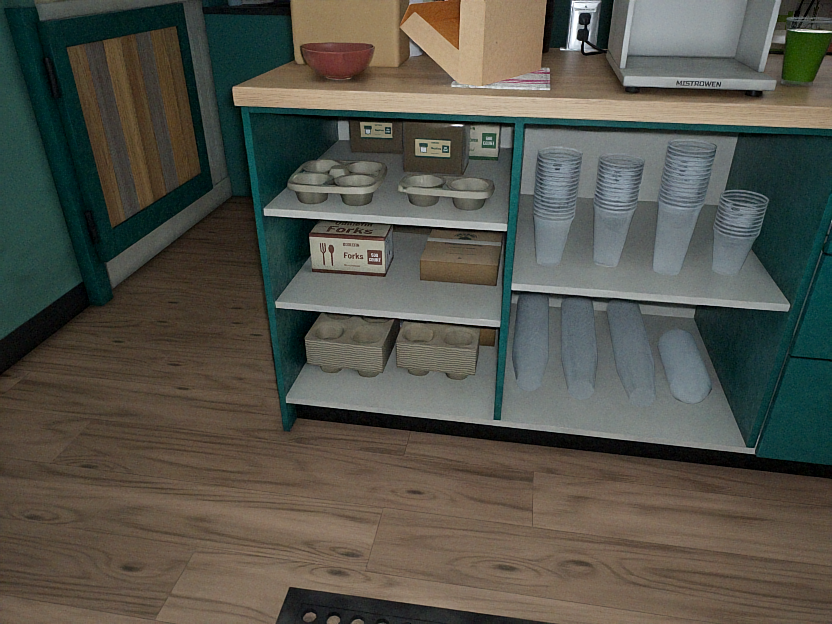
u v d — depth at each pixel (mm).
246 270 2614
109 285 2375
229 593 1298
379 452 1664
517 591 1303
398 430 1741
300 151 1636
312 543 1408
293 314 1686
